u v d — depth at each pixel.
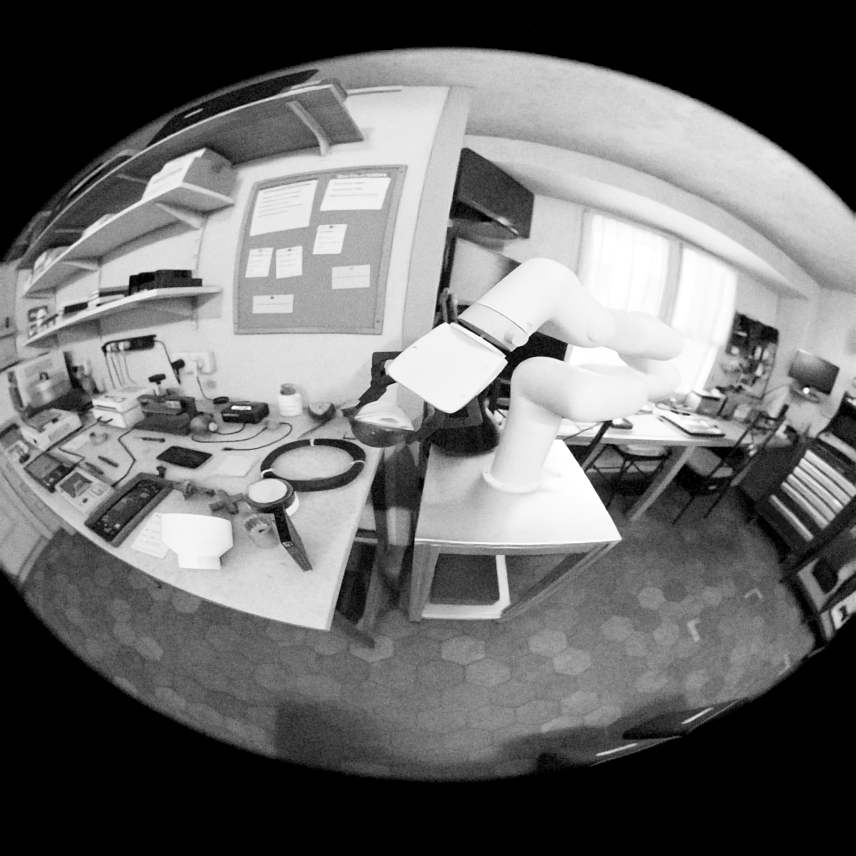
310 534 0.345
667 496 1.626
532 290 0.254
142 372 0.696
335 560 0.307
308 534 0.344
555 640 0.677
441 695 0.422
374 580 0.838
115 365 0.666
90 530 0.184
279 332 0.650
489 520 0.448
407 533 1.127
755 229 0.575
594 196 0.809
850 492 0.421
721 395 1.436
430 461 0.616
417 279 0.590
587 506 0.490
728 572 0.845
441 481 0.549
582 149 0.505
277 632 0.606
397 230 0.526
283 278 0.571
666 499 1.592
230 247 0.505
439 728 0.239
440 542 0.396
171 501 0.333
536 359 0.444
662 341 0.370
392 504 1.032
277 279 0.571
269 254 0.527
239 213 0.442
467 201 0.687
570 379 0.367
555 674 0.497
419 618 0.735
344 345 0.693
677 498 1.600
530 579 1.022
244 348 0.682
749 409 1.515
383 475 0.860
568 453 0.695
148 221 0.307
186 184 0.212
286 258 0.539
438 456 0.639
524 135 0.477
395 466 0.920
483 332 0.290
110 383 0.707
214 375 0.724
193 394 0.758
